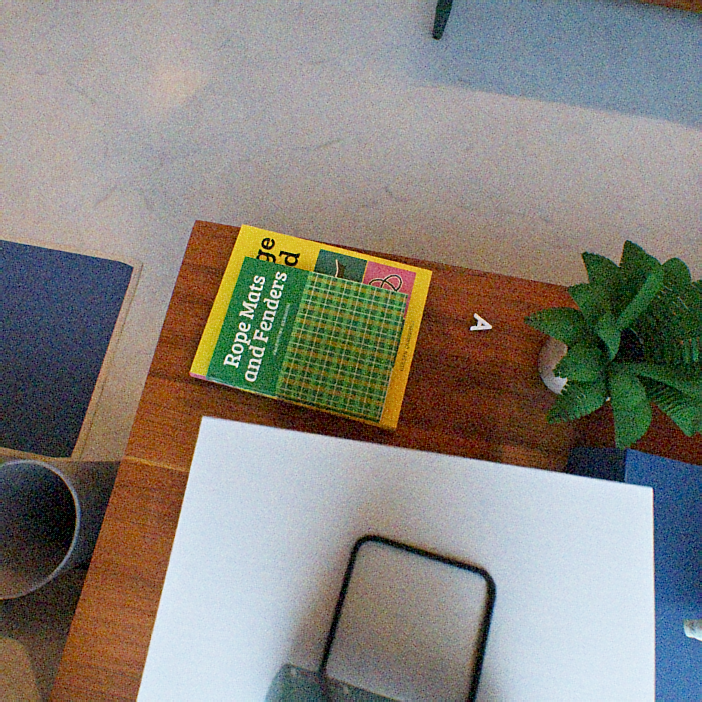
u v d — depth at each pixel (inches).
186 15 58.28
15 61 56.31
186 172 52.49
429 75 56.15
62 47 56.89
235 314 23.91
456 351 25.18
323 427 24.11
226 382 23.08
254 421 24.17
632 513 12.01
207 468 12.23
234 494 12.07
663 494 18.50
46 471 32.01
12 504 30.63
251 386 22.99
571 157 53.34
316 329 23.74
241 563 11.65
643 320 19.73
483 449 23.88
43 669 23.92
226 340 23.56
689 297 17.68
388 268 25.46
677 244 50.61
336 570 11.63
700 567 17.82
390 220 51.09
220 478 12.17
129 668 21.28
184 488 23.30
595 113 54.91
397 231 50.76
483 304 25.88
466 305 25.86
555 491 12.14
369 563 11.67
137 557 22.47
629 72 56.48
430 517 11.96
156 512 23.00
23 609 29.80
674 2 49.39
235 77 55.89
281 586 11.53
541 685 11.01
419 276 25.35
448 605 11.44
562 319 18.99
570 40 57.67
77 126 53.98
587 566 11.68
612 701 10.94
